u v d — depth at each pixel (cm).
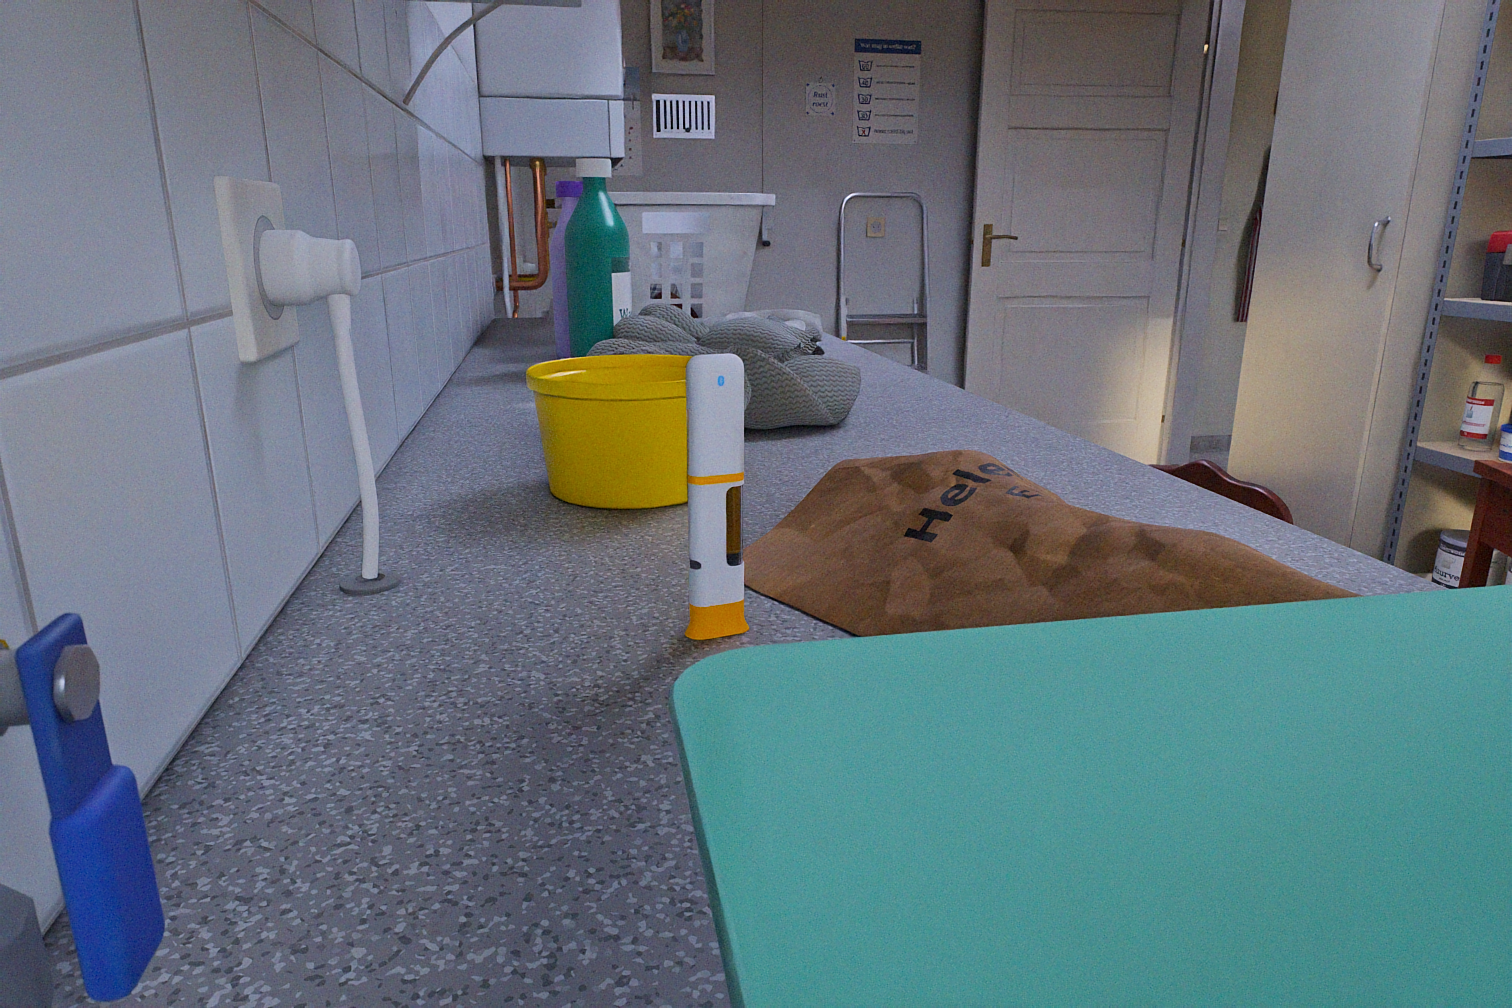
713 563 45.8
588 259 122.6
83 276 31.1
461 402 108.8
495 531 63.0
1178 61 410.3
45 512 28.2
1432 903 23.3
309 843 31.3
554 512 67.2
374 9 85.2
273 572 48.8
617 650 45.4
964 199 439.2
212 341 42.1
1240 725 21.7
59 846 14.4
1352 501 284.1
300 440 54.9
